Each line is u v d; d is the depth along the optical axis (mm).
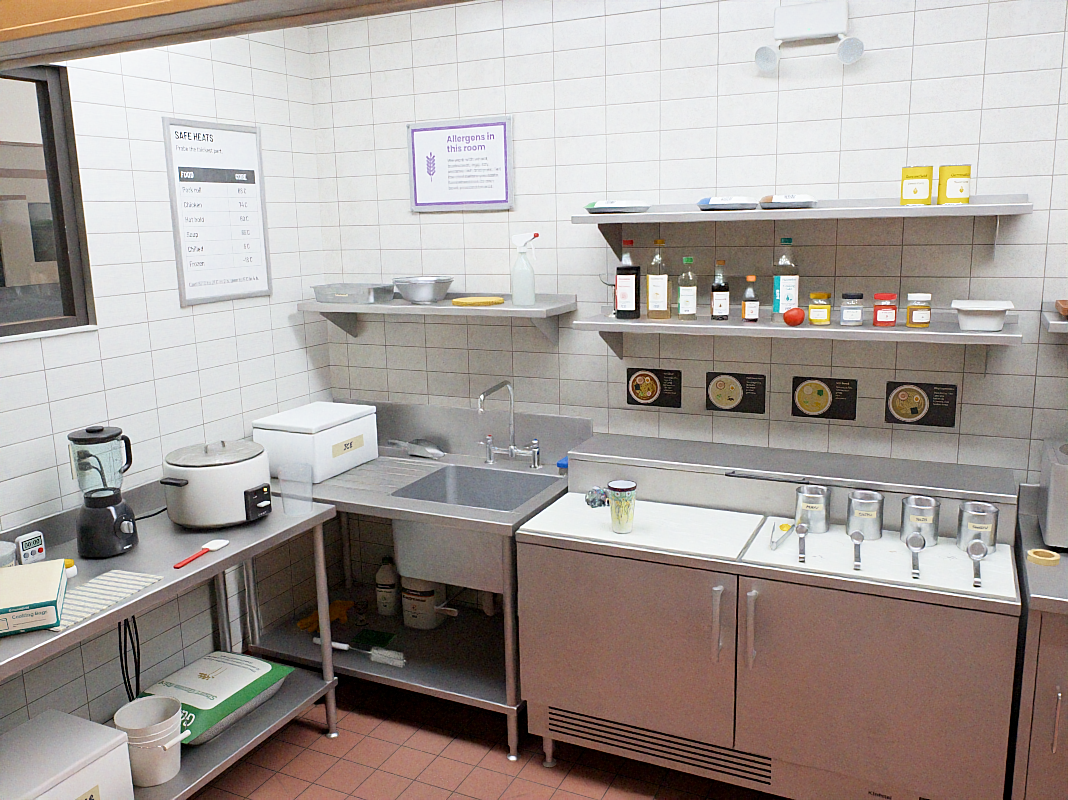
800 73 2869
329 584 4012
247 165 3391
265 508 2902
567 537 2739
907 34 2717
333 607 3775
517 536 2804
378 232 3683
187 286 3165
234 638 3490
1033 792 2335
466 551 3063
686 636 2615
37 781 2266
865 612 2374
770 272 3025
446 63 3409
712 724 2630
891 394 2925
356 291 3492
